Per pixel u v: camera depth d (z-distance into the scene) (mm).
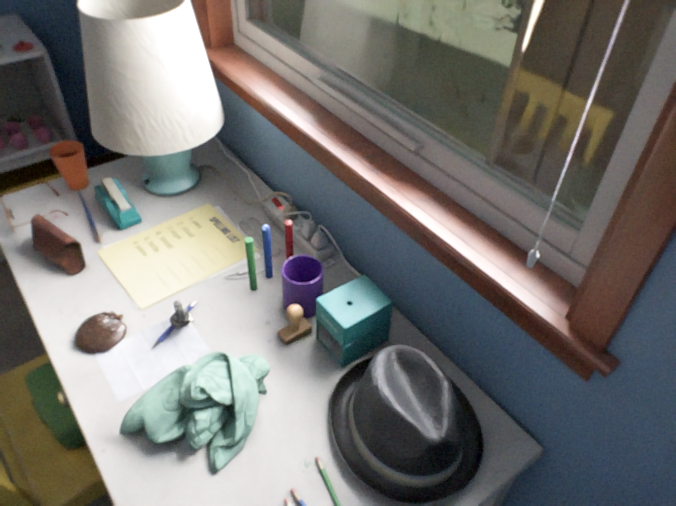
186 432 878
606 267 683
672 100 553
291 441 914
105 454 888
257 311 1115
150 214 1325
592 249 783
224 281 1173
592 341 743
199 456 890
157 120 1168
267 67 1332
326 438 919
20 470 1199
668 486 748
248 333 1074
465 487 848
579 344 749
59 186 1394
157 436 878
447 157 952
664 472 744
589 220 768
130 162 1480
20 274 1169
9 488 1017
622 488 821
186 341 1054
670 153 565
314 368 1020
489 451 912
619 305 685
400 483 857
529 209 848
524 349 877
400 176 1020
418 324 1108
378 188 993
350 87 1109
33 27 2191
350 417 928
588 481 876
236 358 951
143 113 1154
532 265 776
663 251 619
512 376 929
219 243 1255
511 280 834
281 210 1304
